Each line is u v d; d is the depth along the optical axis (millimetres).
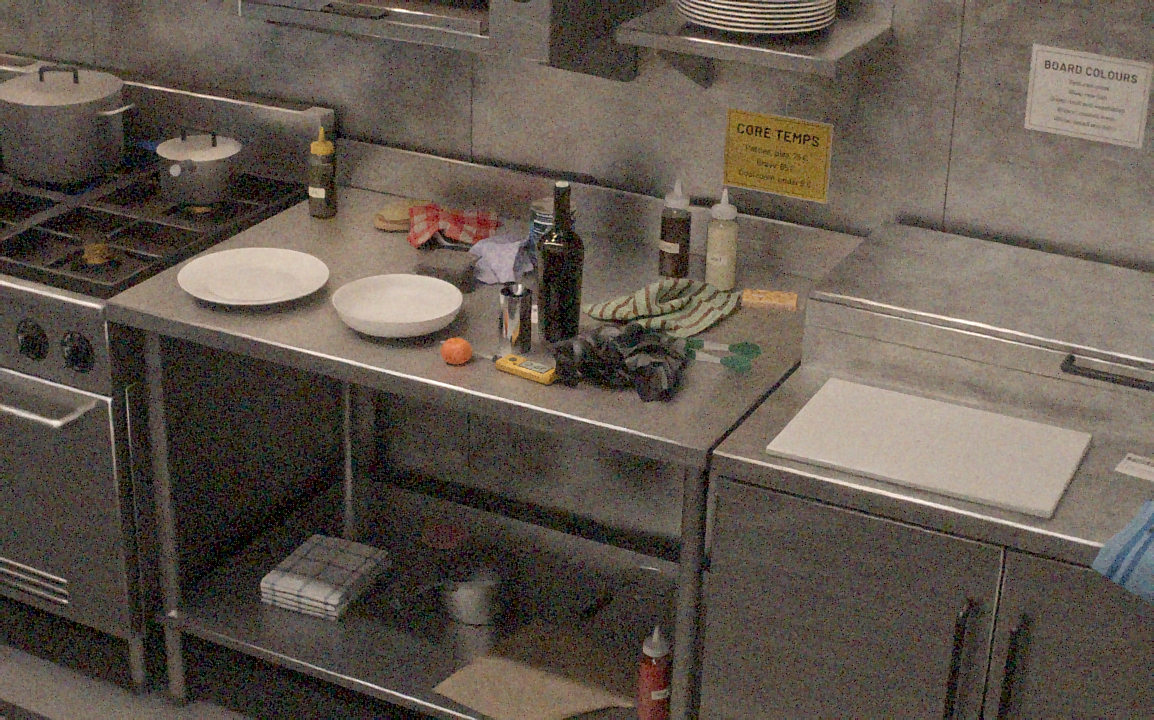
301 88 4111
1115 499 2866
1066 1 3288
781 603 3040
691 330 3407
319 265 3601
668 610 3747
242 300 3449
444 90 3946
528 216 3916
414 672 3622
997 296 3223
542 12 3260
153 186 4065
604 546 4088
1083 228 3418
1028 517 2808
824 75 3229
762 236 3686
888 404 3126
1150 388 2956
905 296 3211
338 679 3611
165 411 3616
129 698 3901
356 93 4049
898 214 3577
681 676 3247
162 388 3594
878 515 2912
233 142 4003
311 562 3884
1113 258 3410
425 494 4341
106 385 3572
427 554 4036
